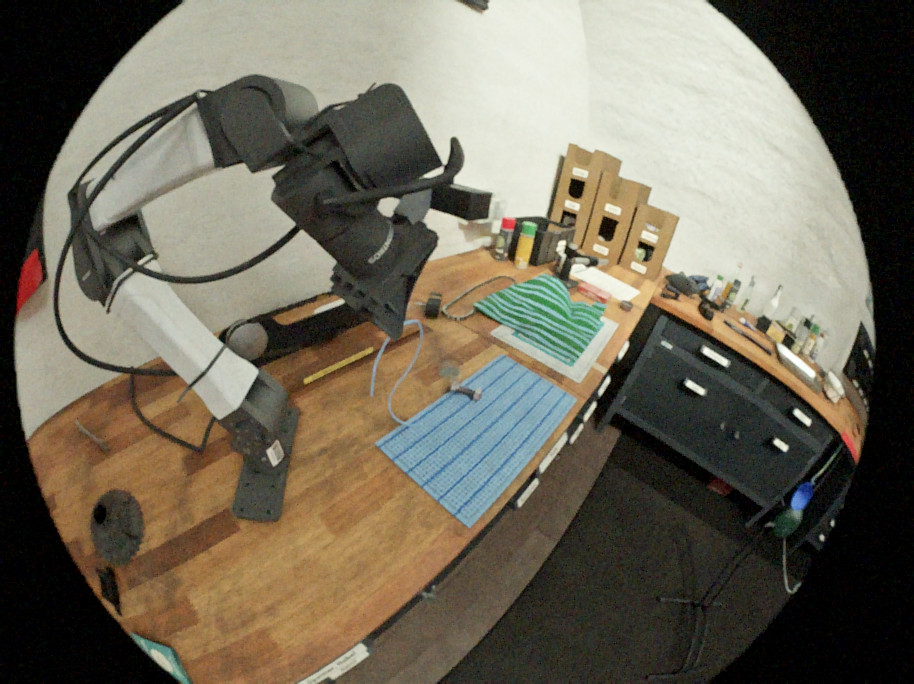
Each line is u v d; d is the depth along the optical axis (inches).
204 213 20.46
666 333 48.09
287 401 14.90
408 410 21.47
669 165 52.94
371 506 15.47
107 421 14.81
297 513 14.32
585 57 46.21
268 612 9.77
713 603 29.30
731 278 55.72
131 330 19.07
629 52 39.28
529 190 55.63
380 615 10.90
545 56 38.82
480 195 10.00
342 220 8.42
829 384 28.41
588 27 39.54
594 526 46.34
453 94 32.22
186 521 12.02
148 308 9.32
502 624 33.00
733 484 44.26
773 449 36.72
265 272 27.67
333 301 31.92
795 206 33.59
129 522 10.01
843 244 24.29
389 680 25.10
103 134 9.59
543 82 42.19
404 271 10.94
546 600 35.97
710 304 47.87
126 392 17.44
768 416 36.96
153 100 11.78
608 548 42.80
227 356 12.38
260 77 5.29
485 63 32.35
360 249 9.45
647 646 27.19
